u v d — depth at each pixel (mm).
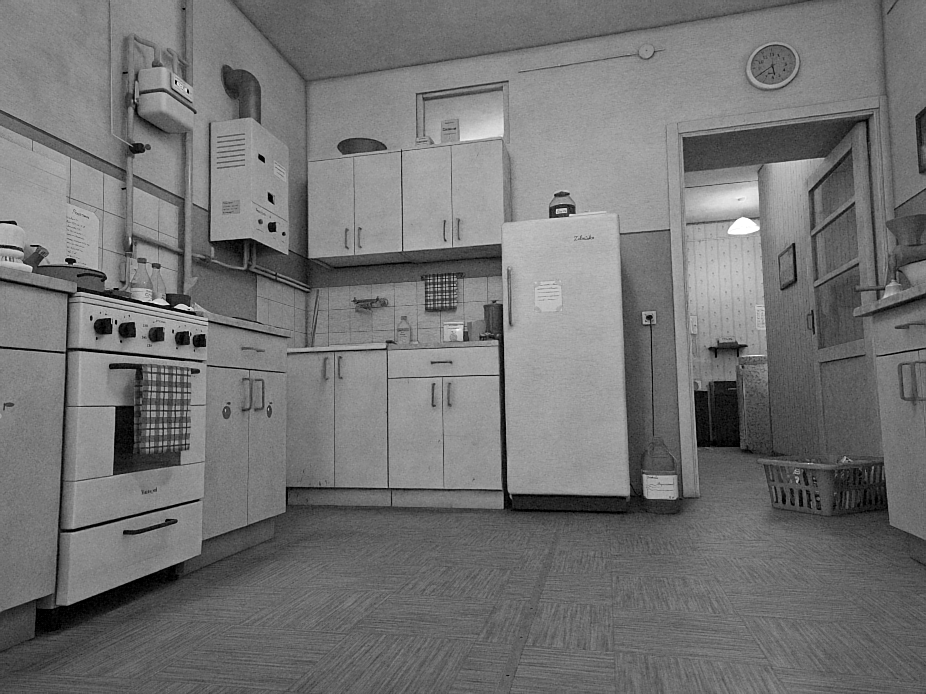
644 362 3509
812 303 4252
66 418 1541
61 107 2266
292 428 3359
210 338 2092
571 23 3580
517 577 1886
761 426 6138
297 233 3947
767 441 6100
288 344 3772
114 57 2522
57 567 1519
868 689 1155
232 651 1365
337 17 3489
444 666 1260
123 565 1663
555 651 1327
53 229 2142
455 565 2037
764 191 5732
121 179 2524
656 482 2928
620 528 2592
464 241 3501
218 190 3058
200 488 1971
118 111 2527
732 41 3533
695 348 7481
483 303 3752
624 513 2938
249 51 3494
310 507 3271
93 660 1344
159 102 2572
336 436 3295
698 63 3567
